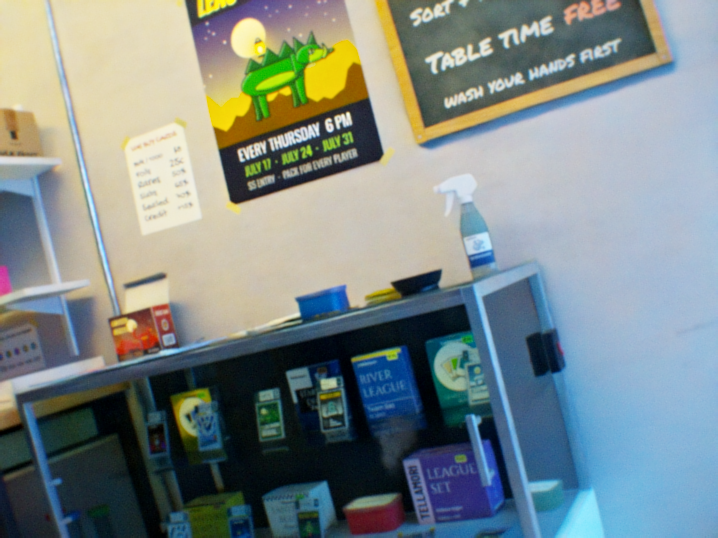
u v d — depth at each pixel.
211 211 2.248
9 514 1.949
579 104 1.804
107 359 2.465
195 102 2.239
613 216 1.796
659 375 1.783
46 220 2.523
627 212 1.782
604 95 1.778
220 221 2.239
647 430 1.804
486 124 1.901
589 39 1.768
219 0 2.174
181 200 2.286
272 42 2.117
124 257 2.396
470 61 1.891
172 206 2.302
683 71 1.698
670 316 1.762
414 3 1.934
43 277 2.551
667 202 1.742
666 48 1.690
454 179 1.826
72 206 2.469
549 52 1.810
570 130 1.819
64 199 2.481
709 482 1.752
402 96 1.982
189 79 2.241
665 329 1.769
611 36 1.747
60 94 2.452
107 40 2.355
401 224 2.016
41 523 2.680
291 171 2.128
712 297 1.718
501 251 1.915
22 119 2.395
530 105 1.832
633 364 1.806
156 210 2.327
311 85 2.081
